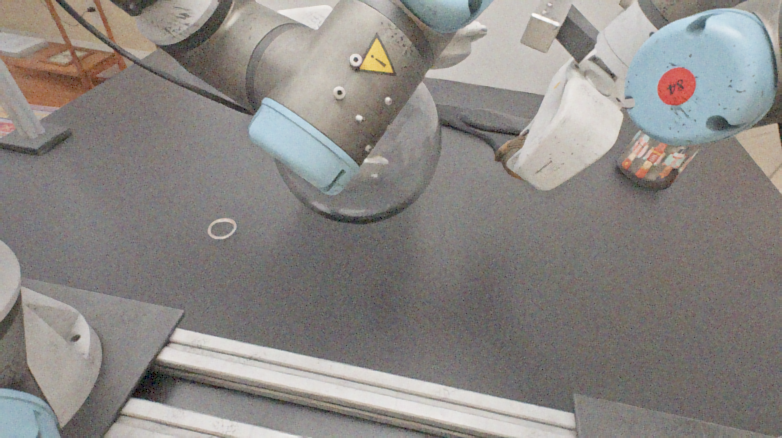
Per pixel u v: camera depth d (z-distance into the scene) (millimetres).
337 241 488
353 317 414
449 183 587
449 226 522
